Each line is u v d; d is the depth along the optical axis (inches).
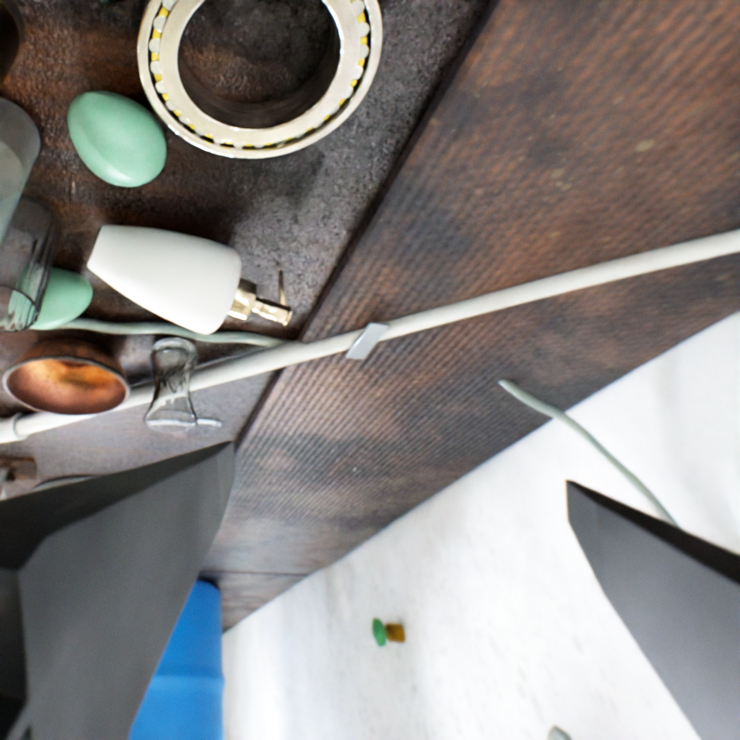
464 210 16.46
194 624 54.22
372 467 32.99
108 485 3.75
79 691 3.05
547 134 14.35
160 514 3.90
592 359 23.21
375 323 20.15
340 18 11.17
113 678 3.34
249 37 13.01
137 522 3.62
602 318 20.87
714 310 20.41
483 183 15.64
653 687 23.21
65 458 33.53
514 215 16.63
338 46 11.94
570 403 26.37
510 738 30.06
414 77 13.84
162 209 17.34
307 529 43.42
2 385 26.27
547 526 28.53
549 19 12.01
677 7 11.89
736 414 20.95
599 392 26.34
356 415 27.40
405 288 19.40
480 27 12.42
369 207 17.32
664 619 3.35
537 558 28.98
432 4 12.43
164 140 13.74
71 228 17.97
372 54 11.78
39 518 3.08
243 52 13.30
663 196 16.07
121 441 31.55
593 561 4.05
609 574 3.85
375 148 15.55
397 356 23.00
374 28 11.34
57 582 2.89
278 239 18.44
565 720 26.94
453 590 35.25
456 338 21.95
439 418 27.72
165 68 12.01
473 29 12.69
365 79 12.24
